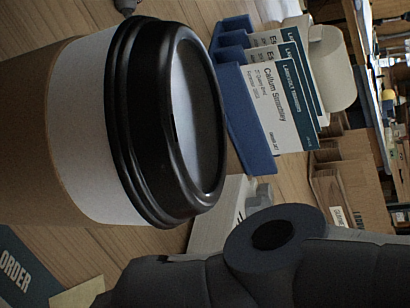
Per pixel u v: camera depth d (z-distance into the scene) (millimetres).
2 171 196
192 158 197
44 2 326
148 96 176
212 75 221
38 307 293
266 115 562
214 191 207
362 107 3177
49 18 329
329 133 901
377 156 3435
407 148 3723
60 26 338
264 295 94
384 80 3584
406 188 4016
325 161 878
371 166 987
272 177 688
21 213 206
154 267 103
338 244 89
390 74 3555
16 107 191
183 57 201
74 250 326
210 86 224
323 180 837
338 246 89
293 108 552
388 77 3562
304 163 839
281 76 530
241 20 562
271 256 94
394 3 3595
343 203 869
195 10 528
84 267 333
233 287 96
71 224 207
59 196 192
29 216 206
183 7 504
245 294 95
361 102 3152
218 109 226
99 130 179
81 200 193
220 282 96
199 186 200
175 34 190
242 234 101
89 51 189
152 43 184
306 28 776
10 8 300
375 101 3120
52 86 189
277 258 93
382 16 3672
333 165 855
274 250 94
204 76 219
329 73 779
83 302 327
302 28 779
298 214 100
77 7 358
